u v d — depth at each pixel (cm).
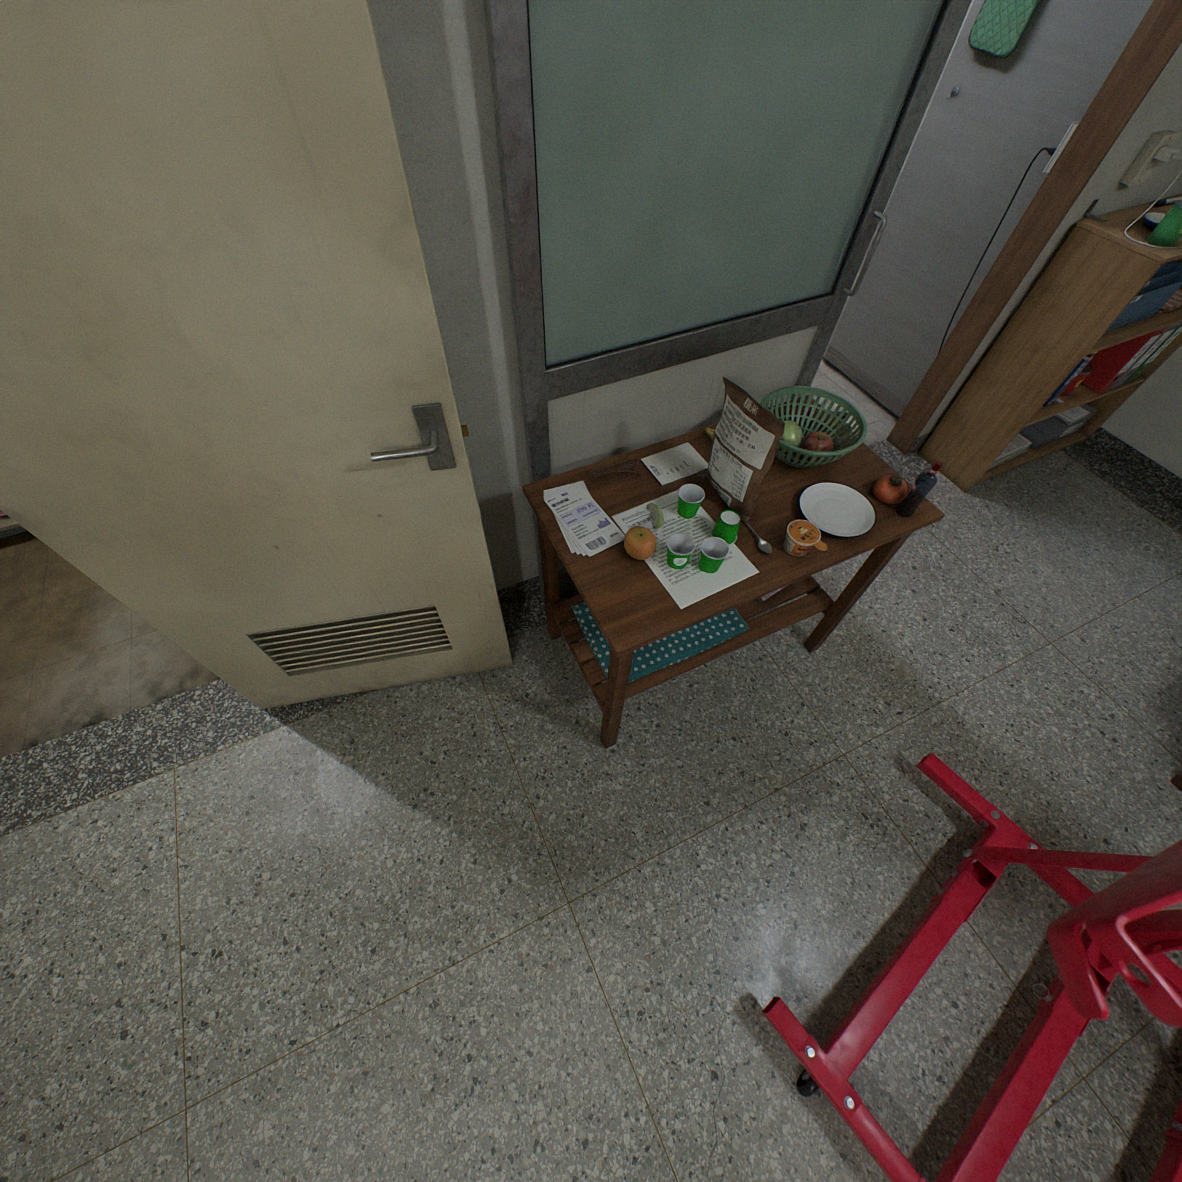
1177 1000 47.8
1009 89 177.5
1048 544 216.6
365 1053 125.6
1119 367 205.8
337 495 105.9
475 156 89.6
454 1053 125.8
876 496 129.6
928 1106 121.4
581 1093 122.1
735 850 151.2
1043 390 192.5
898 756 166.8
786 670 183.3
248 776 161.5
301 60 56.6
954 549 214.6
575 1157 116.2
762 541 121.7
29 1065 123.9
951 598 201.0
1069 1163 116.4
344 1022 128.8
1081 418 233.9
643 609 111.8
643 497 130.3
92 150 59.2
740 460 116.8
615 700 135.3
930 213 212.8
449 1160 115.8
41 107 55.8
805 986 133.7
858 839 153.1
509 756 165.7
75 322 72.5
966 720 173.7
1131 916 51.3
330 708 174.0
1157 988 49.0
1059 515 225.8
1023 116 176.6
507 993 132.3
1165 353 213.5
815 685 180.3
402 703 175.2
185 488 97.7
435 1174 114.6
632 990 132.9
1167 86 144.0
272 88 57.9
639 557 117.1
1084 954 53.5
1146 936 120.5
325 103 59.7
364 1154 116.2
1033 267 179.9
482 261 102.8
